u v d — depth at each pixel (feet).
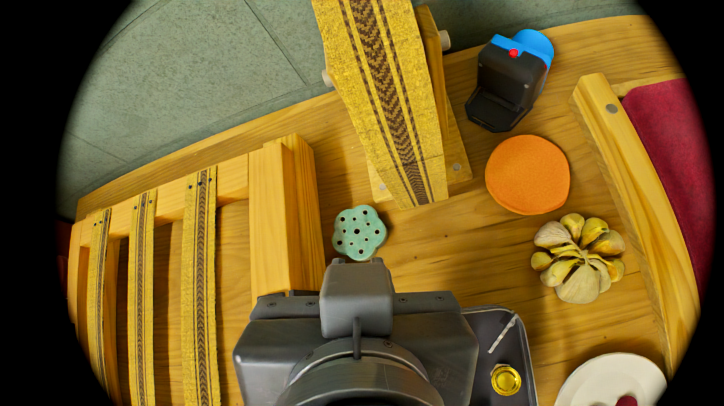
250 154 1.084
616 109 0.875
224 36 1.067
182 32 0.999
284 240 0.939
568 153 1.041
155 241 1.434
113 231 1.189
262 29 1.079
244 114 1.516
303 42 1.178
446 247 1.057
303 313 0.474
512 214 1.032
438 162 0.695
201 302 0.945
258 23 1.051
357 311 0.400
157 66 1.107
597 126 0.933
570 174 1.018
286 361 0.383
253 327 0.429
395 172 0.706
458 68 1.267
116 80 1.097
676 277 0.701
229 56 1.161
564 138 1.061
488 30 1.264
